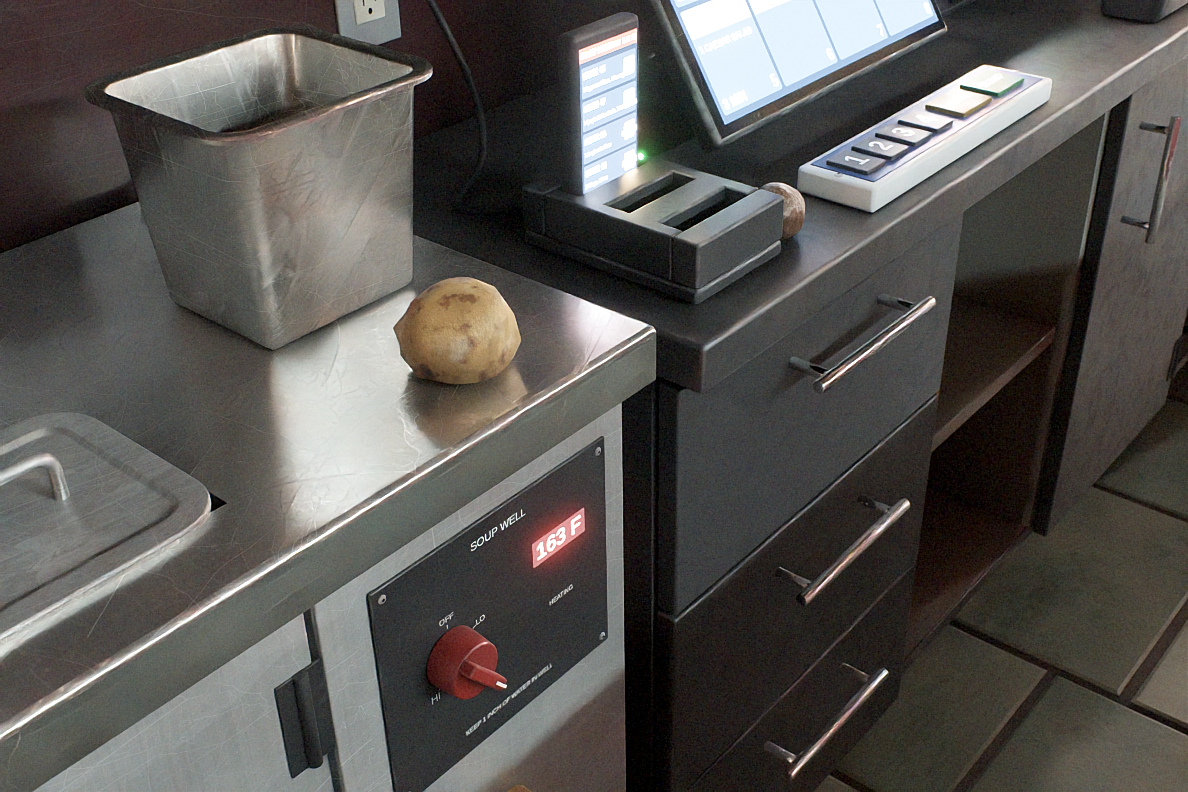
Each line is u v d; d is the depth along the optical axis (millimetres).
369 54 883
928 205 1143
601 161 1040
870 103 1336
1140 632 1855
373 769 841
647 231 977
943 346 1341
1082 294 1677
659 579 1082
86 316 901
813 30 1229
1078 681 1782
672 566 1064
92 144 1035
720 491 1076
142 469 739
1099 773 1644
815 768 1457
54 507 717
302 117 780
